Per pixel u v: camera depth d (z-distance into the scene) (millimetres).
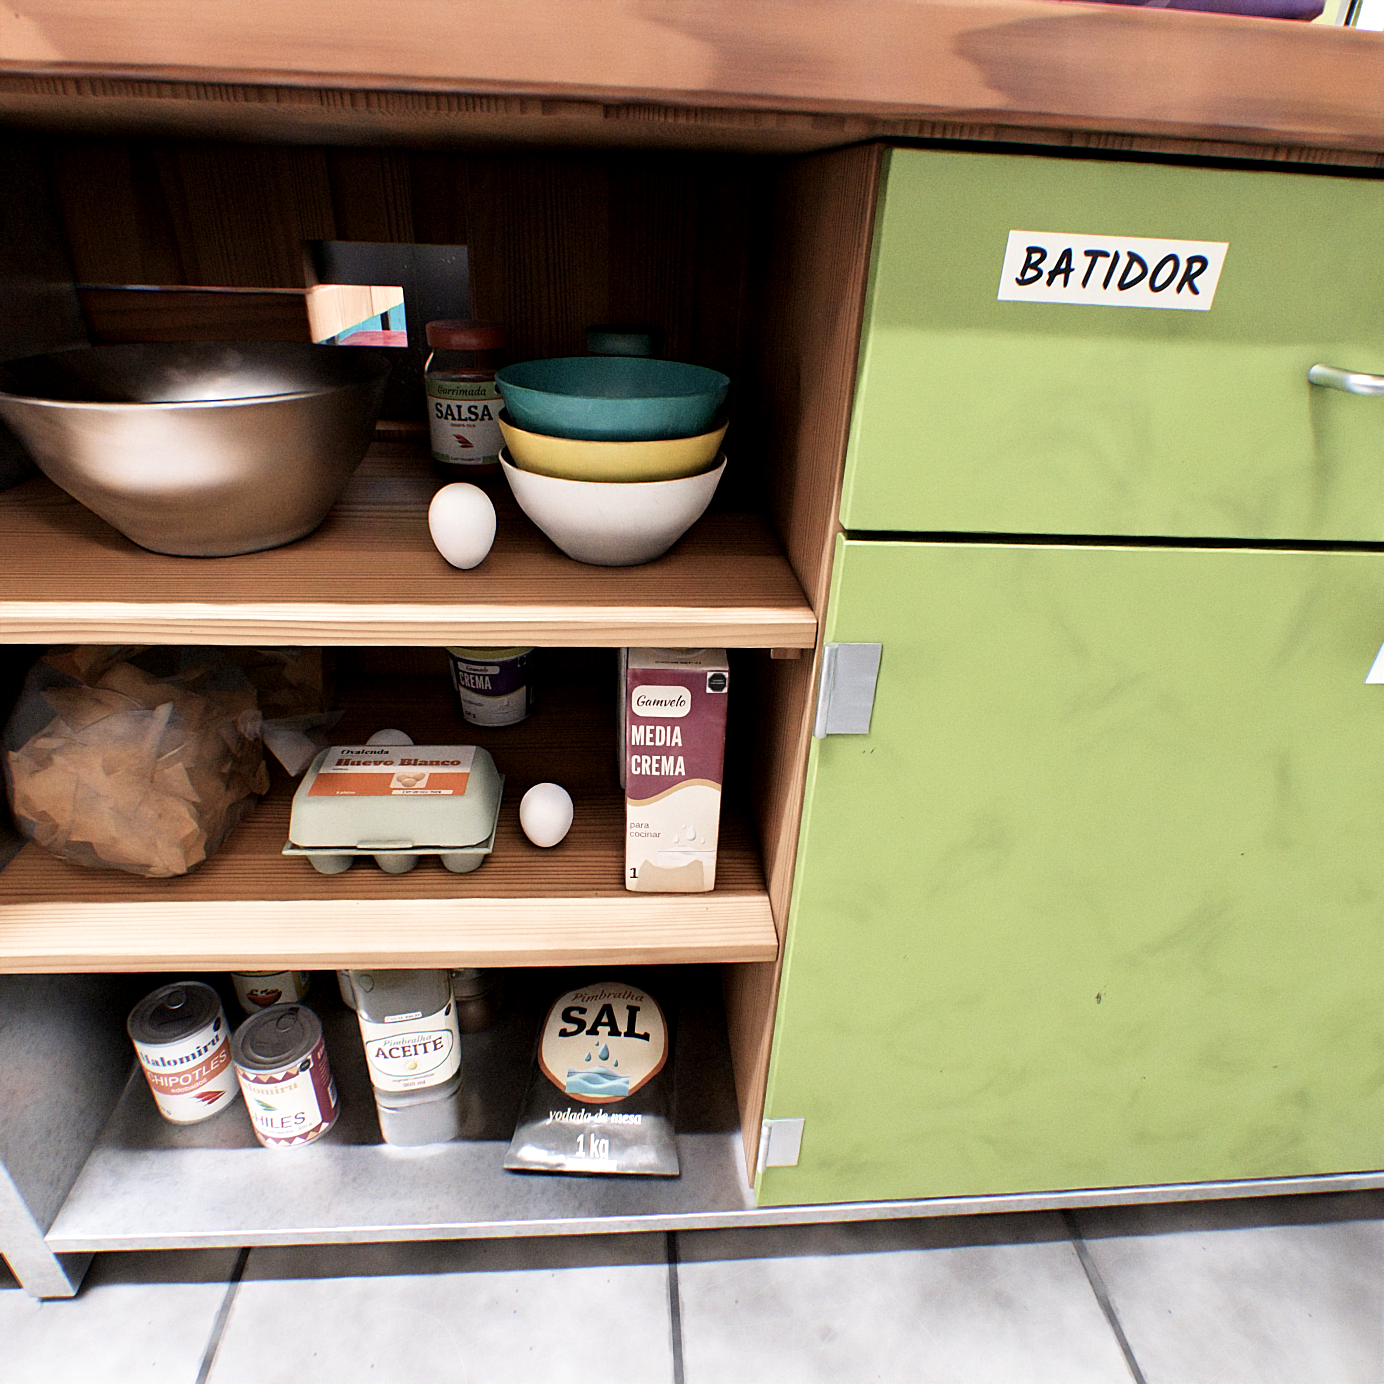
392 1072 772
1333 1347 796
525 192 780
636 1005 917
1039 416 465
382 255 835
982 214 417
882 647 524
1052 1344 792
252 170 757
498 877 711
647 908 687
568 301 825
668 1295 818
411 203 778
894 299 432
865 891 614
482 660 865
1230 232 428
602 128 437
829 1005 667
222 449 512
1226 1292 836
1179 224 424
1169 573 514
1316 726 575
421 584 560
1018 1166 786
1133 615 526
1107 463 480
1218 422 473
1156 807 598
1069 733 563
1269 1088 759
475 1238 856
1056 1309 819
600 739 898
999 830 597
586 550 585
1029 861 612
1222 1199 918
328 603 529
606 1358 769
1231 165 456
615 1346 778
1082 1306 822
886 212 414
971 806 586
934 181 409
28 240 721
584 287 821
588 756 870
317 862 692
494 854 735
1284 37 372
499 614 525
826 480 517
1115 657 539
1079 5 363
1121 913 643
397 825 675
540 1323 792
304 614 515
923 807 583
